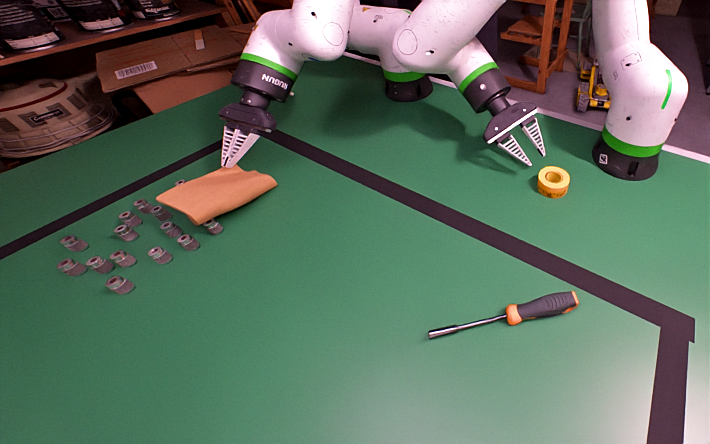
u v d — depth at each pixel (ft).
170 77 3.988
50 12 4.515
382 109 3.020
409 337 1.475
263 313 1.552
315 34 1.884
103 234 1.898
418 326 1.512
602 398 1.303
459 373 1.366
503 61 9.606
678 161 2.471
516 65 9.391
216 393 1.304
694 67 9.403
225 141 2.094
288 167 2.374
